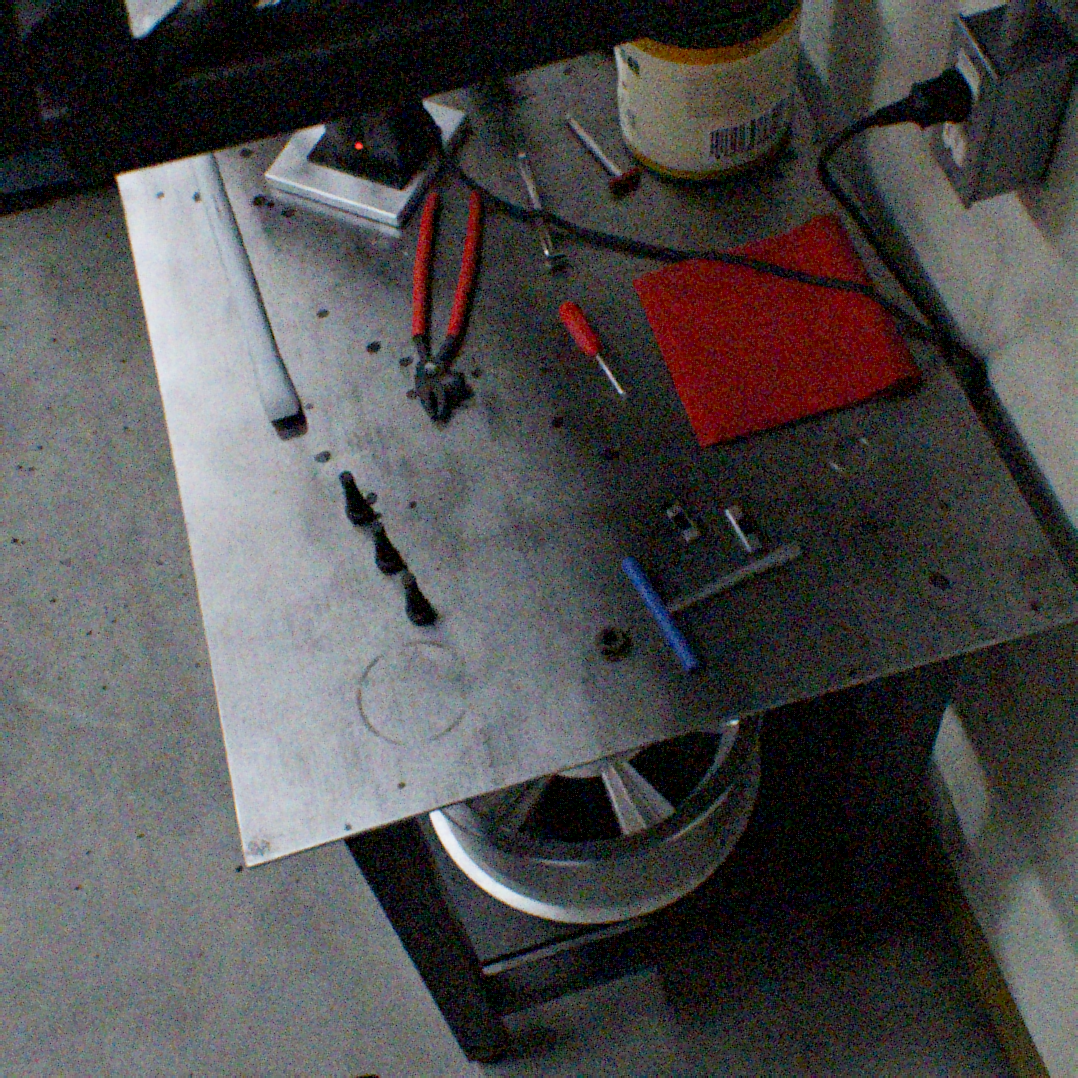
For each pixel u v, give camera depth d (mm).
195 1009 1822
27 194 2527
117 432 2293
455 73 517
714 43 1156
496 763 1020
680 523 1099
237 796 1024
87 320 2417
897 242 1289
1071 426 1060
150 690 2054
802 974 1780
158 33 490
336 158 1313
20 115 2362
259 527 1139
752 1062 1734
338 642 1080
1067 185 971
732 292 1212
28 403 2337
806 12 1359
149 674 2068
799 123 1312
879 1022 1746
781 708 1741
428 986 1465
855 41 1261
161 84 493
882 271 1218
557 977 1622
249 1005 1818
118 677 2069
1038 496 1149
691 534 1095
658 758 1721
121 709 2043
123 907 1897
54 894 1914
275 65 496
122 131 500
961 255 1163
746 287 1214
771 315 1197
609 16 516
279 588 1108
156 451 2268
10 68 2293
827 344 1177
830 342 1177
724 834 1652
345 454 1168
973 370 1174
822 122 1394
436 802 1009
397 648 1073
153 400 2321
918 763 1340
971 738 1480
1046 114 946
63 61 474
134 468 2255
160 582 2145
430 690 1053
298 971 1834
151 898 1899
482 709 1042
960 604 1053
